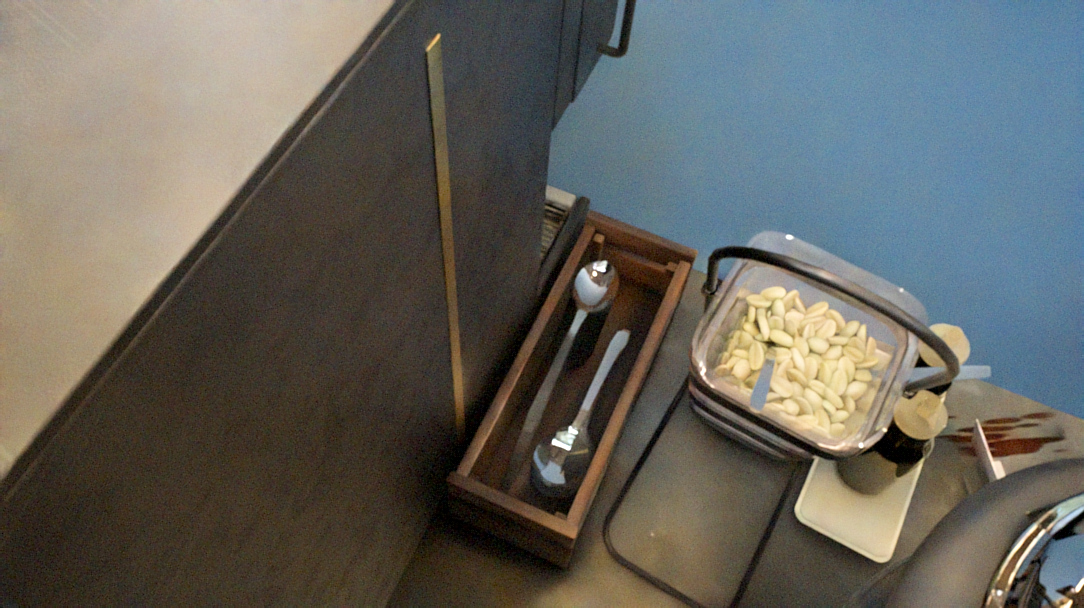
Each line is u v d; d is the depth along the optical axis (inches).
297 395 15.24
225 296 11.69
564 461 29.69
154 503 12.03
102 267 10.30
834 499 31.86
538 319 31.64
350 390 17.67
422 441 24.91
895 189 32.46
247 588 16.52
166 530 12.65
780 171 34.19
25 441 9.13
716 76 31.80
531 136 23.31
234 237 11.34
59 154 11.15
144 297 10.12
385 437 21.28
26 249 10.37
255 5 12.79
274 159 11.52
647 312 35.42
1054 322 34.41
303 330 14.44
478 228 21.91
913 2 26.41
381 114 14.07
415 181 16.61
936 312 36.81
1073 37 25.21
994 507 20.13
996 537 19.64
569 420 32.74
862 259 36.16
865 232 34.86
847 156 32.18
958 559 19.40
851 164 32.40
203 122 11.56
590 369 33.91
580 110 36.21
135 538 11.91
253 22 12.60
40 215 10.64
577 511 27.97
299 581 19.30
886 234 34.47
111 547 11.42
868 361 21.05
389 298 17.75
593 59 26.68
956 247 33.46
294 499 17.06
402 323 19.15
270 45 12.38
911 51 27.72
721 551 30.83
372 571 25.25
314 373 15.58
